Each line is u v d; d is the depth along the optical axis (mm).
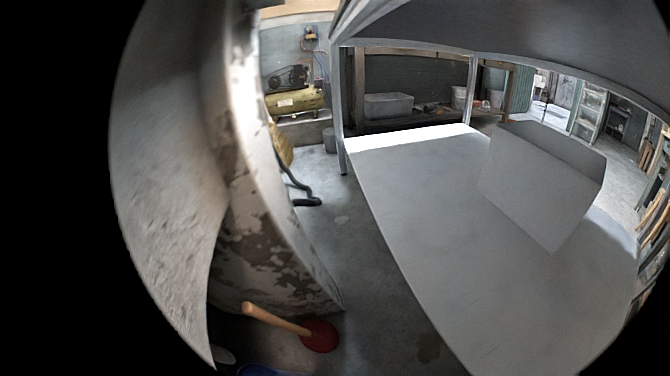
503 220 521
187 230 54
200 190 86
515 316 223
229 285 182
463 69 2186
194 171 81
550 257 348
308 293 281
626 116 1758
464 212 569
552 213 372
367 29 590
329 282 370
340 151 1036
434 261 406
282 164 945
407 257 419
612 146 1795
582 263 276
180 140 65
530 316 207
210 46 81
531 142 441
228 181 136
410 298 472
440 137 1133
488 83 2475
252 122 163
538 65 726
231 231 155
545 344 111
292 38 1283
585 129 1887
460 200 624
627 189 746
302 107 1371
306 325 290
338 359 232
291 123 1334
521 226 479
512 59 880
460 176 760
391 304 449
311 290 279
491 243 443
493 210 568
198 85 86
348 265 581
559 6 129
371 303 448
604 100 1453
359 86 1188
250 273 195
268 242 188
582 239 359
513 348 143
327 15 1322
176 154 59
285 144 1169
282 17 1145
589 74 467
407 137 1113
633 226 379
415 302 457
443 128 1281
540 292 258
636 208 473
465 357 159
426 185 703
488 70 2370
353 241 690
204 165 99
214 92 100
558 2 120
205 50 79
